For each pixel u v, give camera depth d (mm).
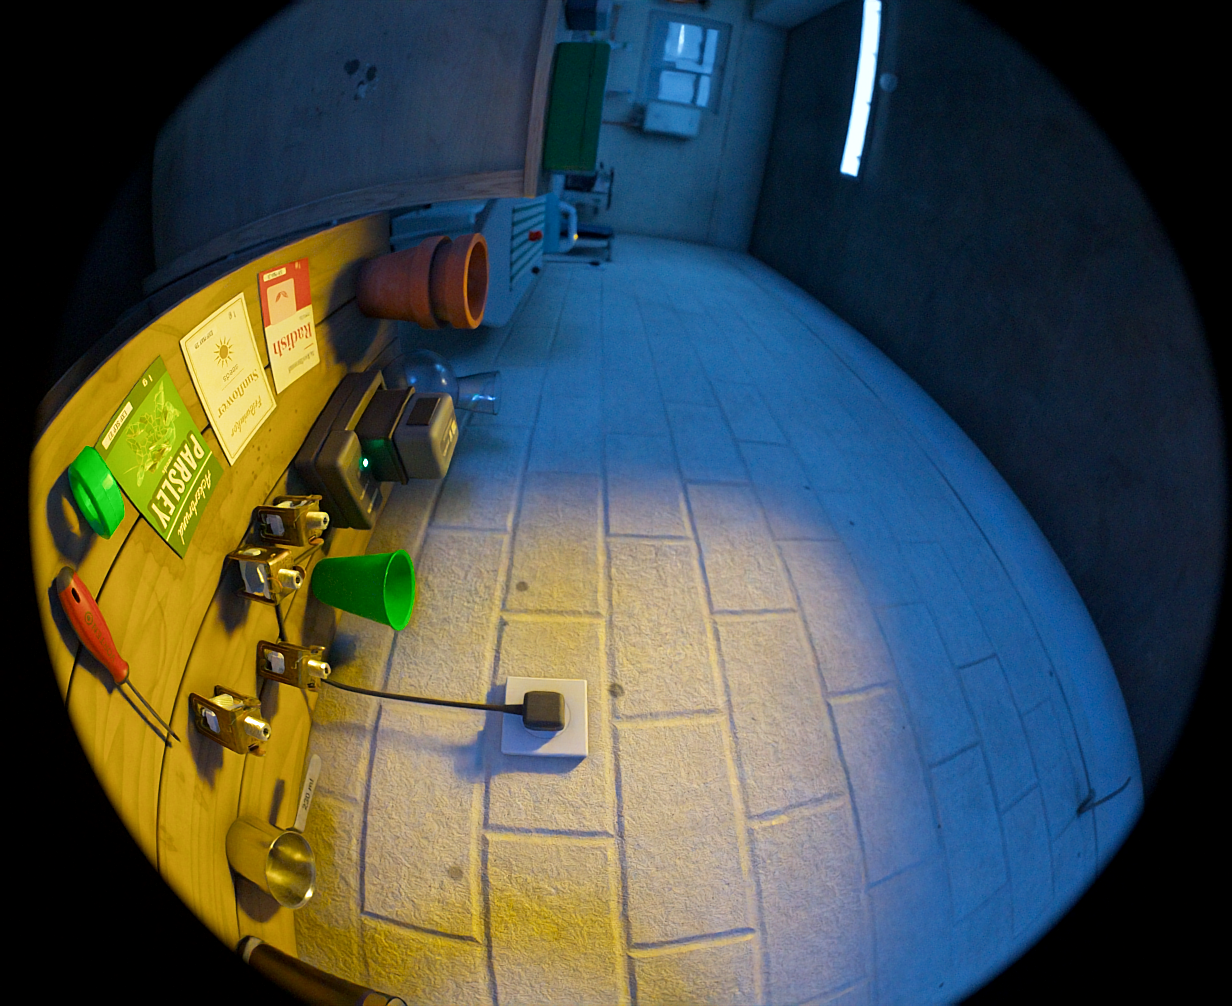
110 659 70
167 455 148
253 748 164
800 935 213
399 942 169
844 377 1139
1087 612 529
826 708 413
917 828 287
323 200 409
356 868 217
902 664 458
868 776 346
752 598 523
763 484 698
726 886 264
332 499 360
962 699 412
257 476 262
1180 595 230
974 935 139
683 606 505
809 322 1536
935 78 638
